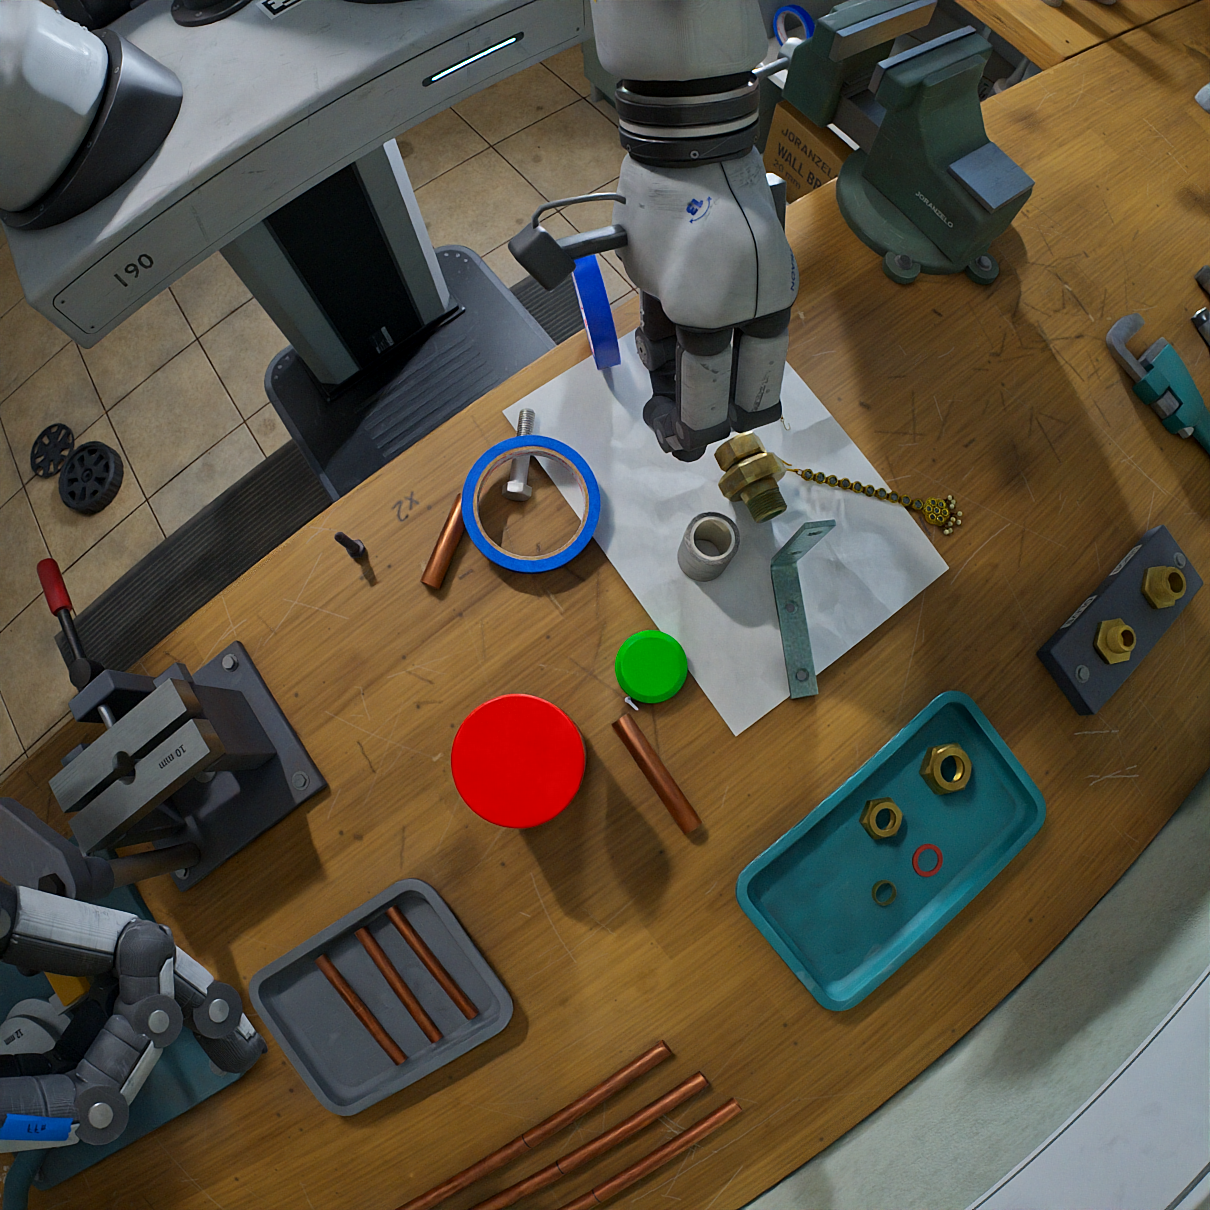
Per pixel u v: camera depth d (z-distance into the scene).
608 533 0.511
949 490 0.516
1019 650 0.491
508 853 0.470
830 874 0.459
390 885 0.466
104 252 0.411
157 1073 0.423
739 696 0.487
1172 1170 0.196
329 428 1.198
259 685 0.485
